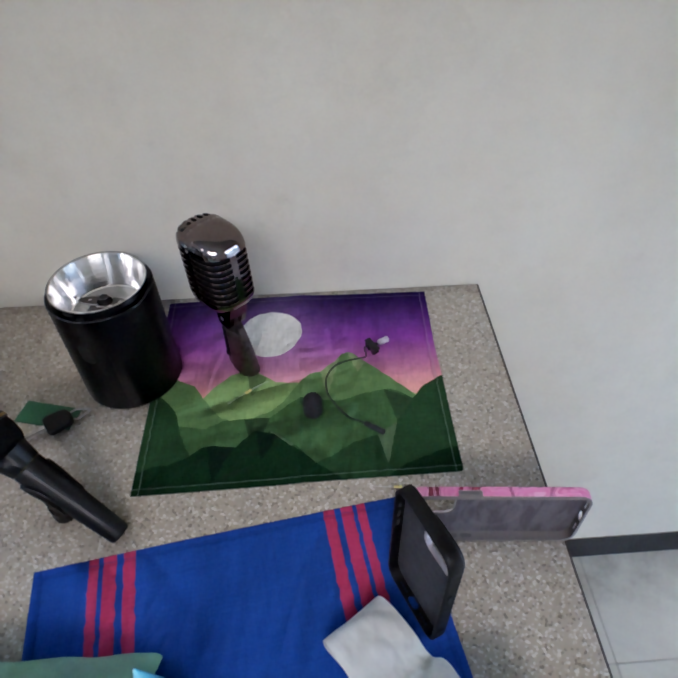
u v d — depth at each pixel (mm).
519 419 686
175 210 736
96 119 649
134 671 375
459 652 513
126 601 543
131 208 730
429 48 621
